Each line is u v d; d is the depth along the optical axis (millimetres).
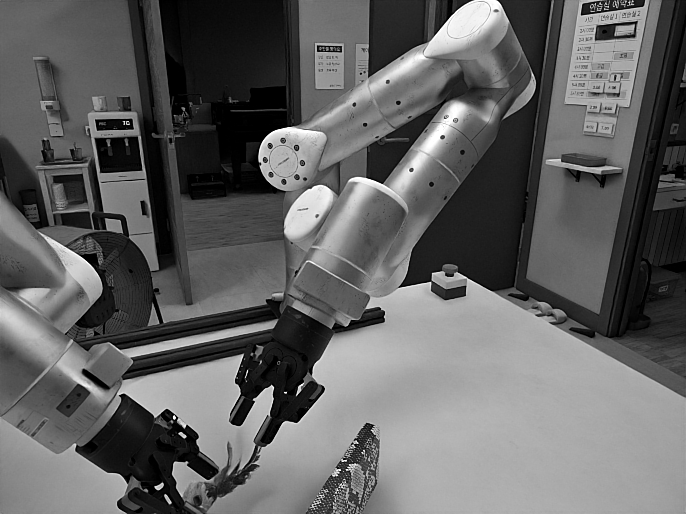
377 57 2395
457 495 677
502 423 819
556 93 2735
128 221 3329
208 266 3629
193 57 6875
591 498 672
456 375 952
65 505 660
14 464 731
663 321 2802
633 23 2269
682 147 3118
